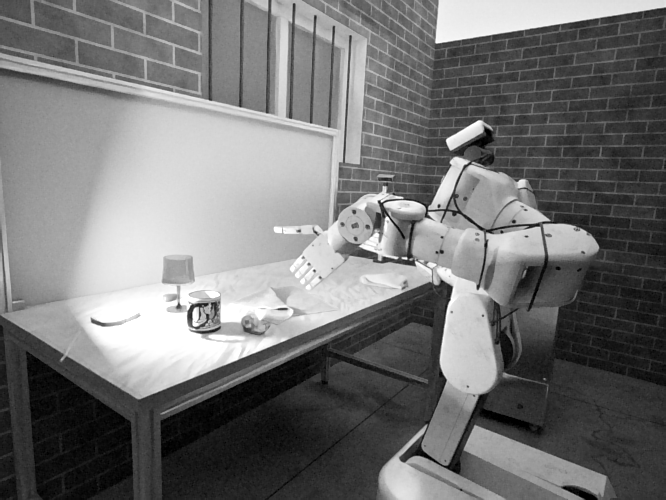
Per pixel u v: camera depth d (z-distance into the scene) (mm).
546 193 2960
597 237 2809
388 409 2236
